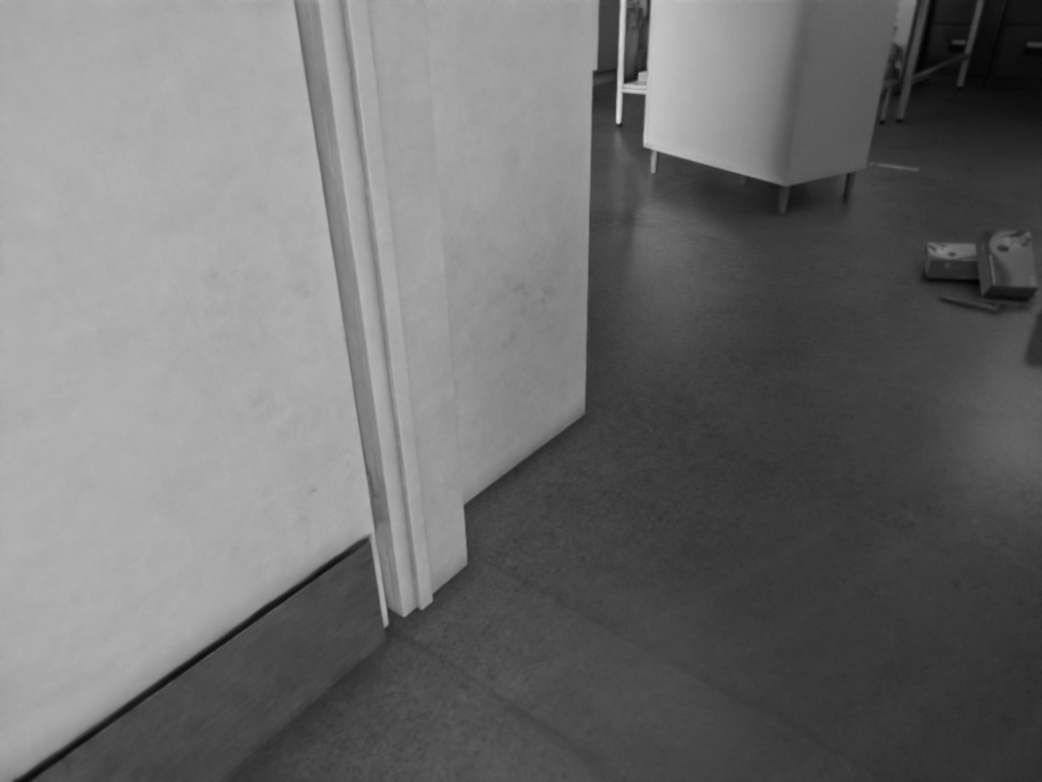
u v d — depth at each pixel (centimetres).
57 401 66.1
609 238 263.6
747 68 275.5
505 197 122.2
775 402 166.5
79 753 75.0
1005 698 100.6
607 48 543.2
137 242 67.5
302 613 93.8
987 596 116.1
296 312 83.1
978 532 128.6
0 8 55.2
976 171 325.8
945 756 93.7
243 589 88.8
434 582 118.6
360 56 78.6
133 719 78.8
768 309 209.0
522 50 115.4
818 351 186.8
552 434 155.8
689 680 104.1
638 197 305.9
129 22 61.9
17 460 65.0
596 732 97.5
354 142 82.4
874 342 190.2
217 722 88.0
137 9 62.1
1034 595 116.1
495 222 122.1
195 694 84.2
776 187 313.1
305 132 77.5
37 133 59.1
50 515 68.6
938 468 144.4
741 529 130.6
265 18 70.8
